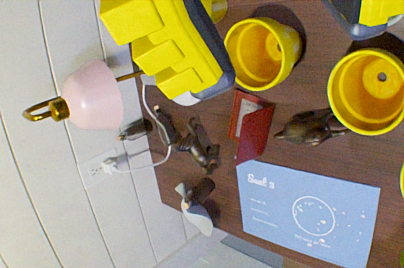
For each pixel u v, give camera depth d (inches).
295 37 17.48
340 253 21.58
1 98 22.22
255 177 25.01
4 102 22.48
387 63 15.01
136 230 34.95
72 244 28.84
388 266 18.96
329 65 17.79
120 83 30.86
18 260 24.29
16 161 23.98
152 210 36.41
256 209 26.22
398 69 11.81
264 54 19.83
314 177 21.12
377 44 15.34
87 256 30.29
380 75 15.83
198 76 3.17
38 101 24.81
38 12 23.36
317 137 15.90
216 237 45.76
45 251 26.56
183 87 3.23
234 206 28.23
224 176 27.71
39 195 25.82
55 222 27.25
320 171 20.75
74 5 25.75
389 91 15.43
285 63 15.74
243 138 20.69
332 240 21.75
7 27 21.52
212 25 3.30
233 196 27.83
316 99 19.18
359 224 19.70
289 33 16.93
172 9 2.49
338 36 16.76
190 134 25.87
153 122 32.31
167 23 2.59
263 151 23.20
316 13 17.14
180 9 2.54
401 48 14.45
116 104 19.29
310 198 21.95
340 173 19.71
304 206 22.57
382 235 18.74
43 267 26.41
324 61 17.92
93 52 28.09
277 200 24.23
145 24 2.52
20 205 24.43
